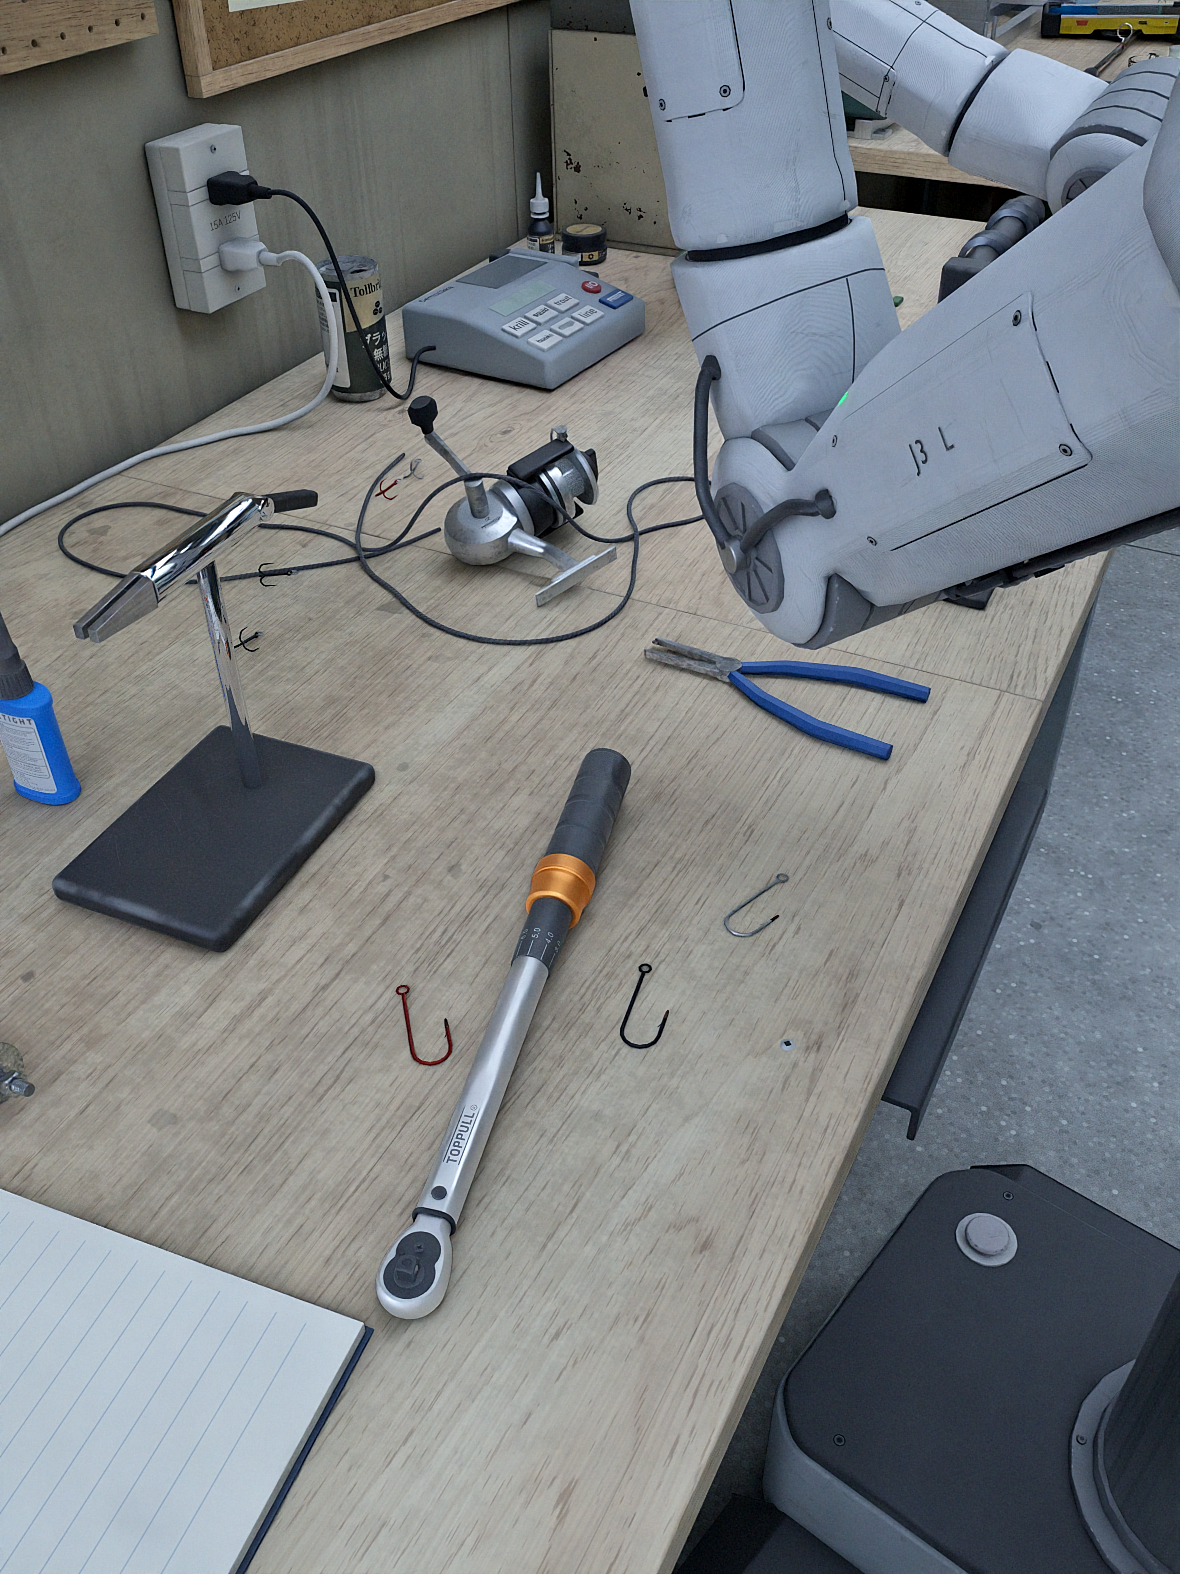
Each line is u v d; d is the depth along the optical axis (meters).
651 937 0.615
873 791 0.695
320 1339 0.456
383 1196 0.510
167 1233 0.499
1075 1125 1.425
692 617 0.831
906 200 2.752
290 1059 0.563
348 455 1.024
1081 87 0.863
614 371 1.144
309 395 1.118
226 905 0.617
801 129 0.510
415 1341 0.464
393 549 0.903
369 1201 0.508
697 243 0.541
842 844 0.663
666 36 0.502
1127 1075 1.476
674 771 0.711
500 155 1.374
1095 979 1.588
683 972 0.598
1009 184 0.898
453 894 0.640
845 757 0.718
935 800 0.688
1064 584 0.854
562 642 0.811
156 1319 0.462
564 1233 0.496
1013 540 0.437
